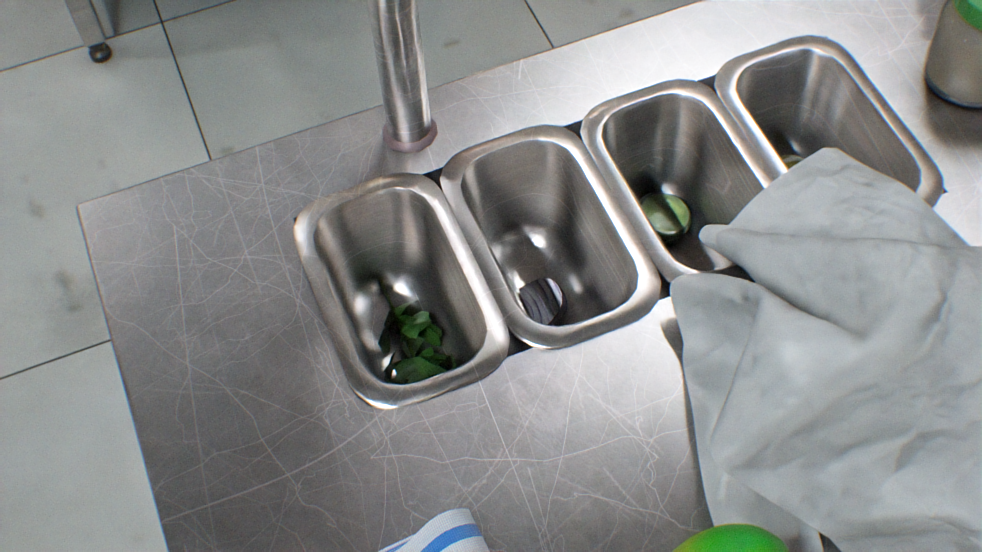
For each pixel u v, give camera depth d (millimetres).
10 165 1986
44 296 1845
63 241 1899
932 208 839
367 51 2097
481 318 802
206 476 748
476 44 2098
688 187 955
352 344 792
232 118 2025
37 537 1634
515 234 946
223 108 2038
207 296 820
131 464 1687
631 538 718
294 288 821
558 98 905
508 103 904
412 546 701
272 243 842
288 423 766
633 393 770
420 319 892
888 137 878
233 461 753
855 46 923
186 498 741
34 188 1959
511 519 727
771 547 626
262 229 849
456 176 865
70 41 2135
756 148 869
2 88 2080
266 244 842
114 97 2060
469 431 759
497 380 778
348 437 760
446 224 842
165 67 2093
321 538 724
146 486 1669
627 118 902
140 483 1671
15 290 1852
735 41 930
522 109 900
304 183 870
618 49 930
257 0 2174
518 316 800
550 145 880
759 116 960
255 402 775
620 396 769
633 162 942
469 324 836
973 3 824
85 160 1987
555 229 940
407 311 921
